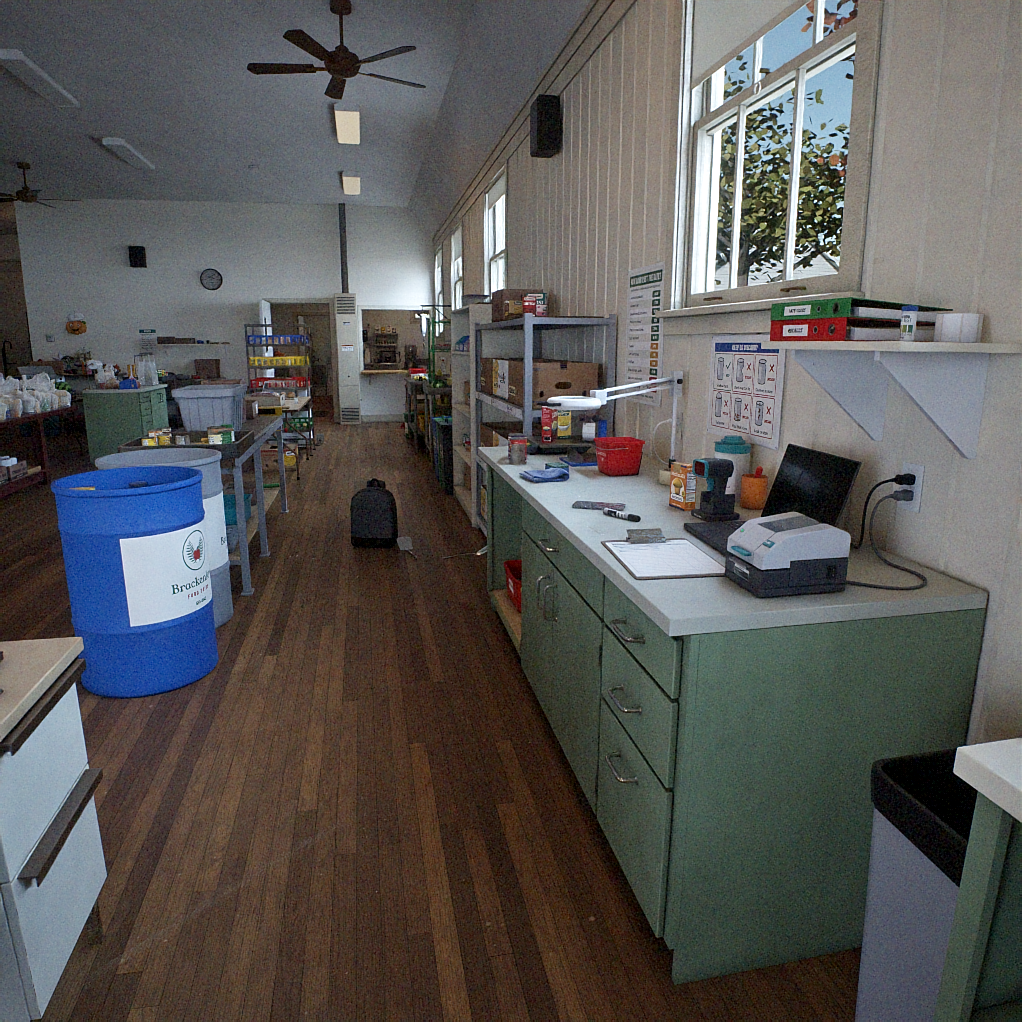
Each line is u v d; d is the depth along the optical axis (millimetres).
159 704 2778
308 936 1681
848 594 1482
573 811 2154
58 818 1387
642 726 1582
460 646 3342
